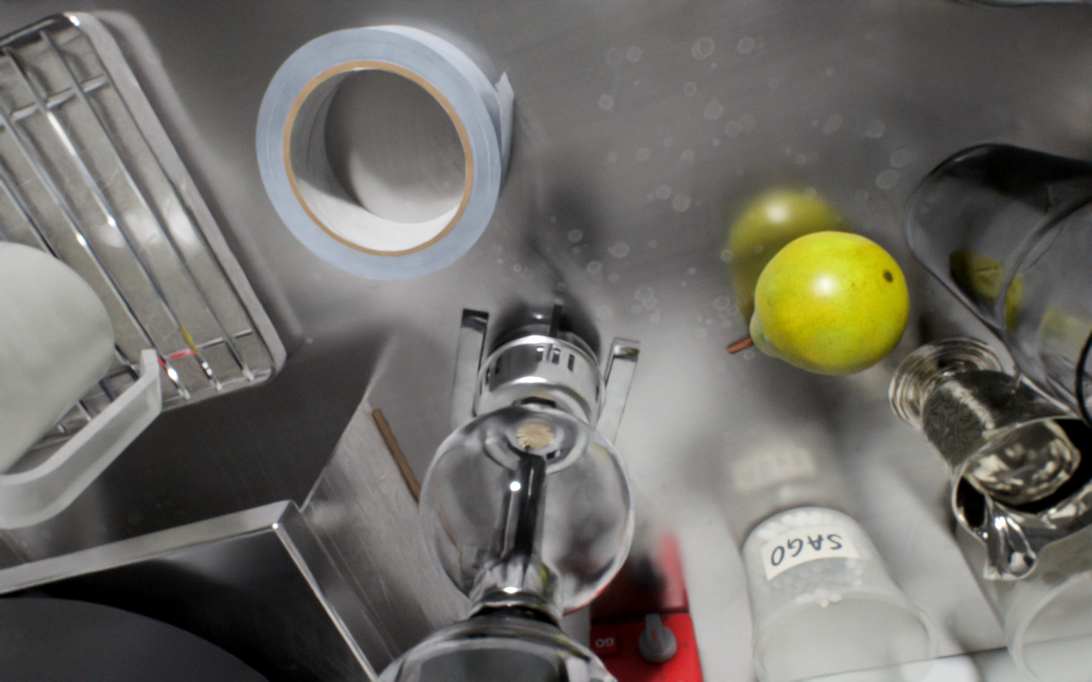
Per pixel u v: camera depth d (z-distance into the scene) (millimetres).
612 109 327
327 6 314
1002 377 332
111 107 338
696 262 359
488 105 297
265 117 295
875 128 323
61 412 345
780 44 309
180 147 349
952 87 312
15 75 334
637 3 305
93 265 379
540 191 347
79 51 327
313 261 373
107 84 333
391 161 345
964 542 410
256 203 360
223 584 316
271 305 387
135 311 391
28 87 320
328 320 389
